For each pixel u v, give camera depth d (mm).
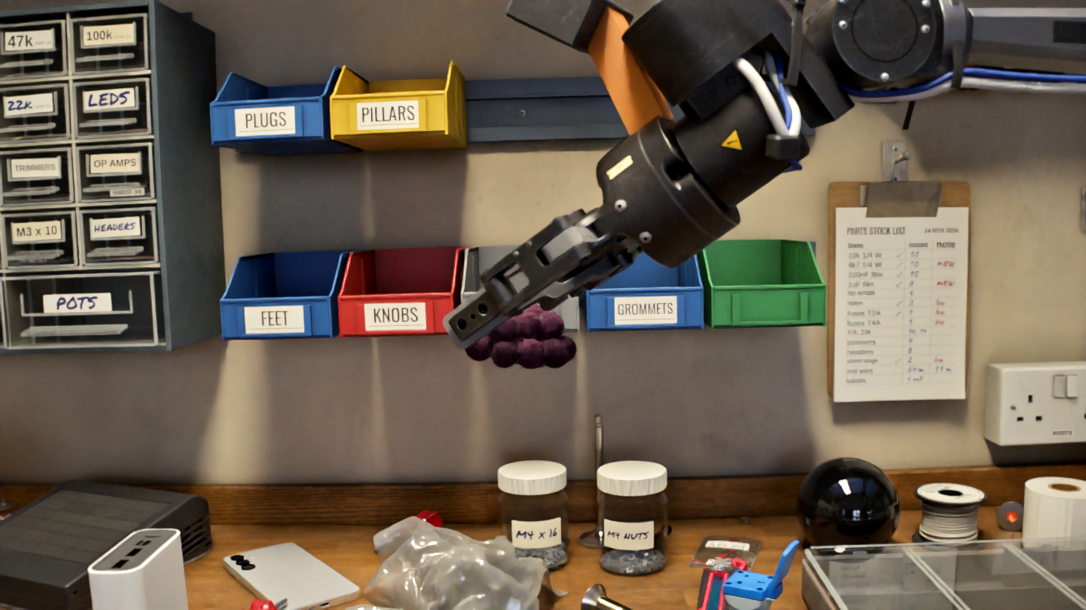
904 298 932
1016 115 931
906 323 935
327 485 979
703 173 452
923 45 431
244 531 959
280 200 956
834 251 931
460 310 491
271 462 989
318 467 988
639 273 943
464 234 957
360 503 975
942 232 924
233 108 776
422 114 770
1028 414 926
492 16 930
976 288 953
